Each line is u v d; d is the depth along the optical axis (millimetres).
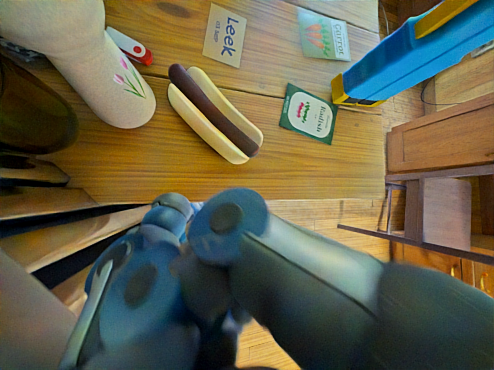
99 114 166
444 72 1393
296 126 261
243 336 971
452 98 1348
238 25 241
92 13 90
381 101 292
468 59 1268
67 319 62
